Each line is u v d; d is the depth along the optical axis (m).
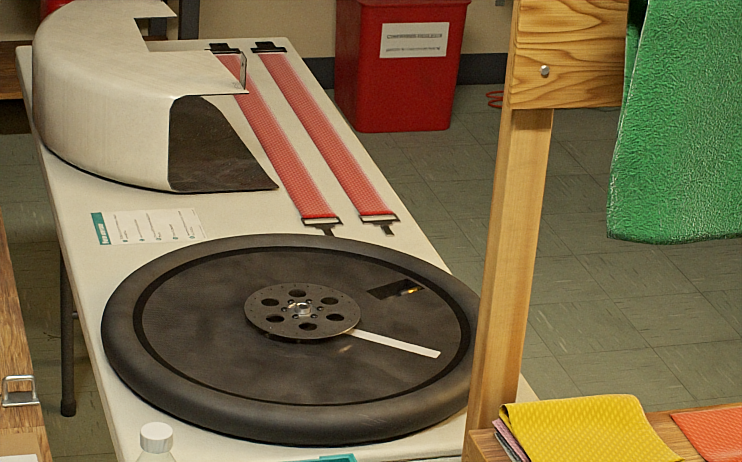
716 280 4.003
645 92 1.519
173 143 2.624
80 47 2.536
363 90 4.614
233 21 4.801
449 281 2.178
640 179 1.555
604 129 4.840
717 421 1.787
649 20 1.484
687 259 4.097
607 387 3.509
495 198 1.662
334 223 2.402
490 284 1.689
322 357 1.992
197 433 1.885
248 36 4.833
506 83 1.616
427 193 4.341
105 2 2.738
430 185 4.389
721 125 1.558
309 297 2.095
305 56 4.908
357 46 4.583
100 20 2.655
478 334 1.731
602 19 1.568
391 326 2.074
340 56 4.766
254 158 2.590
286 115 2.769
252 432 1.862
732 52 1.525
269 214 2.421
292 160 2.599
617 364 3.601
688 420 1.786
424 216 4.213
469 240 4.107
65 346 3.187
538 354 3.618
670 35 1.497
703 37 1.507
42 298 3.682
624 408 1.728
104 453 3.148
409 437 1.910
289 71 2.954
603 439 1.690
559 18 1.556
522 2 1.539
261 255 2.228
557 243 4.127
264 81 2.905
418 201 4.293
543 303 3.835
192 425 1.899
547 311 3.801
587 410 1.725
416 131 4.719
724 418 1.794
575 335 3.707
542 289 3.898
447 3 4.547
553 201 4.353
